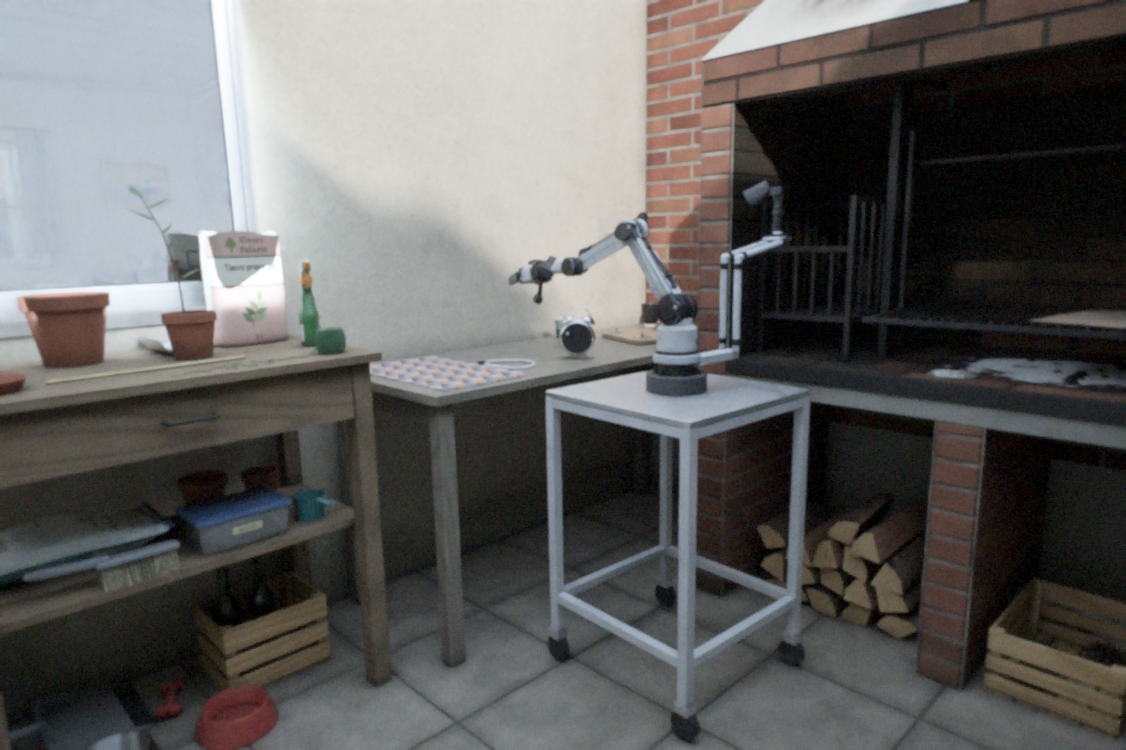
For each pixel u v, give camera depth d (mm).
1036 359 2103
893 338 2220
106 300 1698
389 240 2408
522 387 2051
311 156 2191
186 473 2052
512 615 2311
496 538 2901
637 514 3135
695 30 2973
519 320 2845
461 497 2751
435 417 1908
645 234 1927
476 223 2645
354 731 1777
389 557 2559
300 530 1834
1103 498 2203
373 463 1861
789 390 1869
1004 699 1849
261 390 1638
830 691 1895
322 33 2169
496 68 2624
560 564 2008
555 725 1784
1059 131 2101
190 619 2108
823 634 2166
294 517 1922
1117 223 2037
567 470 3139
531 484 2999
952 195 2330
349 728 1788
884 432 2652
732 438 2330
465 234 2617
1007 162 2204
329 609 2372
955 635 1871
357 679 1989
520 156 2749
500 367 2216
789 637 1994
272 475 2003
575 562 2681
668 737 1734
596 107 2995
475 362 2358
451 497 1956
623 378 2073
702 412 1654
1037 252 2183
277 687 1960
